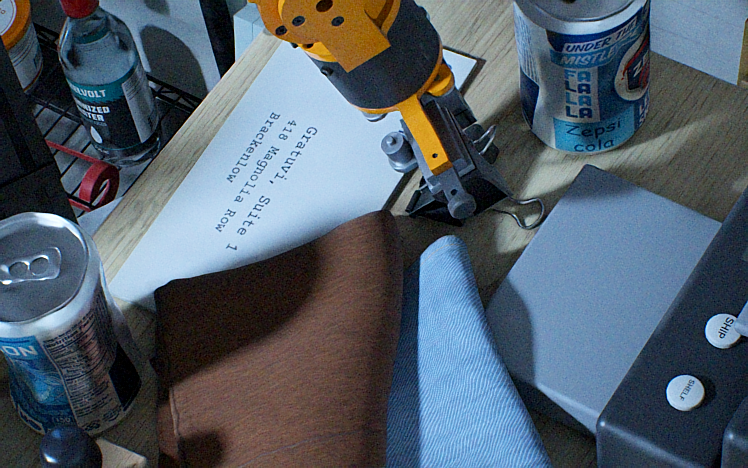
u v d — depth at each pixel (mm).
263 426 941
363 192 1053
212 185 1068
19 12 2053
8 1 2064
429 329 969
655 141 1054
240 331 983
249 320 985
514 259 1022
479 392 939
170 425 978
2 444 995
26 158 1233
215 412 959
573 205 1000
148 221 1064
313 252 993
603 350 949
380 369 956
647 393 871
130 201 1074
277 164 1071
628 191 1001
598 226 991
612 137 1040
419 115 931
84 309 911
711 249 911
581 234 990
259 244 1042
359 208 1047
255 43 1128
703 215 988
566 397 937
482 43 1108
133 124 1977
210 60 2016
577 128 1031
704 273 903
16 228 936
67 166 2248
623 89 1015
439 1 1130
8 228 937
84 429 977
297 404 941
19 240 930
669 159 1046
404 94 935
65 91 2276
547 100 1025
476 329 947
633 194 1000
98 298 924
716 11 1481
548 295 971
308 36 875
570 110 1020
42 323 902
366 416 941
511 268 1019
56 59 2223
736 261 904
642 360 881
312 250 995
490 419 934
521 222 1035
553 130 1041
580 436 958
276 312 981
